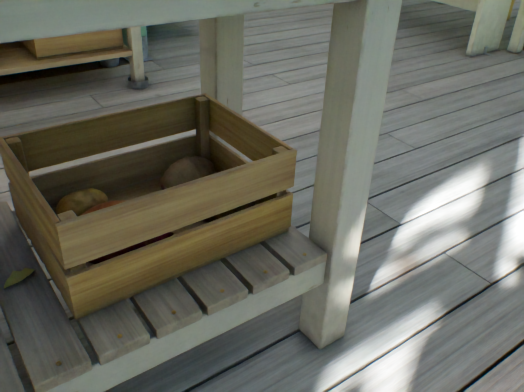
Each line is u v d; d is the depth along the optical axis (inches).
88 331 29.10
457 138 76.67
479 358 41.72
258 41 113.64
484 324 44.93
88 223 27.15
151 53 102.84
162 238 34.32
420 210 59.72
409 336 43.51
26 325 29.24
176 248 31.79
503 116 84.77
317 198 36.04
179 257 32.29
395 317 45.11
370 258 51.83
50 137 35.70
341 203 34.24
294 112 81.74
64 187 38.03
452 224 57.63
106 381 29.29
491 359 41.70
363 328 43.83
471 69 104.71
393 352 41.79
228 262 34.93
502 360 42.63
